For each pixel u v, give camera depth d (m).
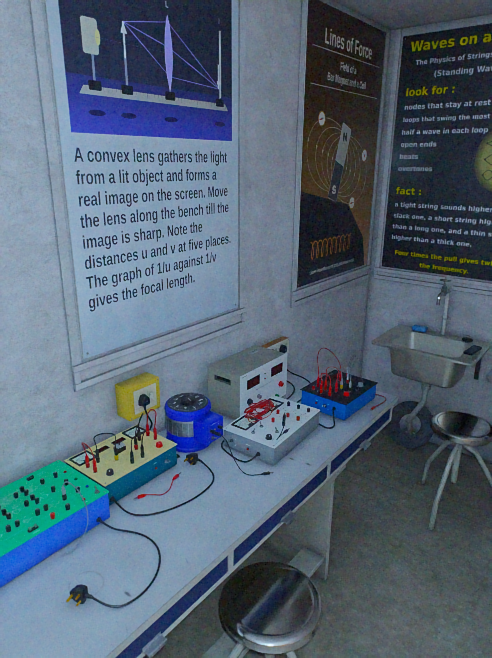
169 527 1.412
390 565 2.233
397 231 3.008
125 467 1.542
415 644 1.867
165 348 1.859
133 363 1.739
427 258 2.936
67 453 1.610
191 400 1.783
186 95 1.692
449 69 2.619
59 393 1.540
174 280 1.825
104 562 1.287
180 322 1.895
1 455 1.429
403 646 1.859
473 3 2.285
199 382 2.064
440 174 2.776
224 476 1.642
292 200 2.331
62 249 1.441
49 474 1.489
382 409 2.095
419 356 2.745
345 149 2.615
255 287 2.239
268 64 1.999
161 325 1.819
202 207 1.863
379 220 3.058
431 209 2.853
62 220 1.422
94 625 1.112
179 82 1.657
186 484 1.601
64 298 1.480
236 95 1.884
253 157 2.044
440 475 2.879
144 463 1.565
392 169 2.934
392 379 3.280
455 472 2.521
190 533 1.389
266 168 2.126
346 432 1.915
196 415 1.741
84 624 1.114
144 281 1.713
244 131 1.957
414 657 1.817
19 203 1.322
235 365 2.025
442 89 2.664
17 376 1.418
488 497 2.691
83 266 1.510
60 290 1.470
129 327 1.702
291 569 1.572
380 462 3.001
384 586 2.122
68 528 1.328
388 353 3.251
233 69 1.843
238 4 1.802
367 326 3.298
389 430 3.239
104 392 1.679
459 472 2.908
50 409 1.526
